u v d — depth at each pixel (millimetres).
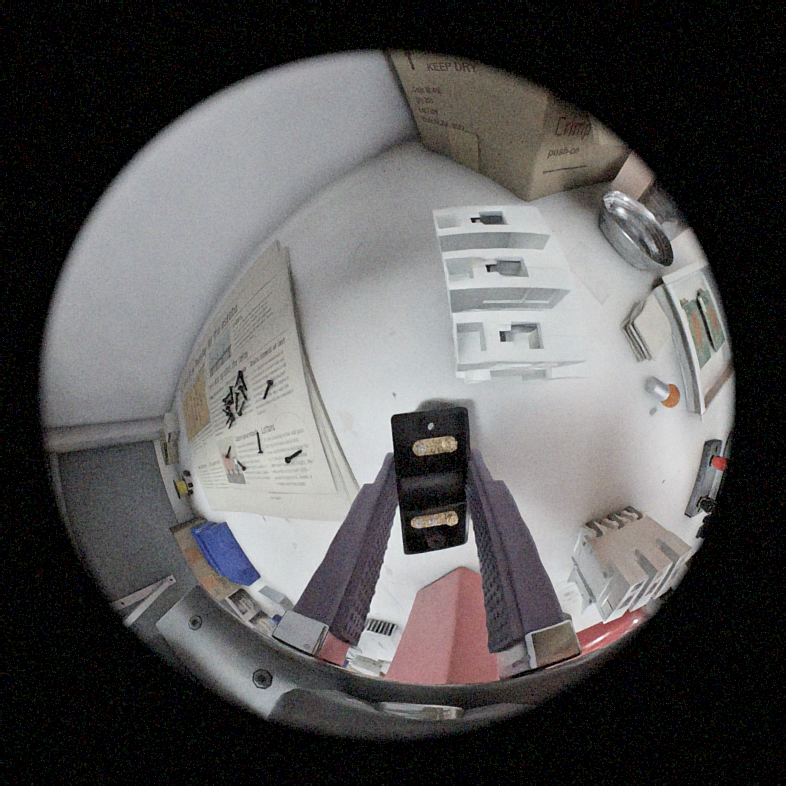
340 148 127
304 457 183
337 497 173
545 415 116
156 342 238
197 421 306
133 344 187
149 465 380
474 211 54
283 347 189
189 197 85
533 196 93
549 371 66
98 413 176
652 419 70
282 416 192
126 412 284
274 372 195
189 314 257
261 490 219
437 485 118
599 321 93
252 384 211
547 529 110
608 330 90
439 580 139
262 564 265
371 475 165
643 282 62
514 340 65
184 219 106
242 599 330
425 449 115
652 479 64
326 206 180
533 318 51
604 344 93
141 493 302
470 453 109
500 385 128
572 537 99
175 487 407
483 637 60
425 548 109
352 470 172
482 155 86
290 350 185
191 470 378
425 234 141
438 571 145
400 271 151
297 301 191
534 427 119
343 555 53
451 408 110
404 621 159
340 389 173
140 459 351
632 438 81
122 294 104
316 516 186
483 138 64
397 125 104
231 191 118
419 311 147
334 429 176
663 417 62
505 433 128
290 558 222
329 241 177
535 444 119
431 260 141
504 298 64
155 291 158
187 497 465
